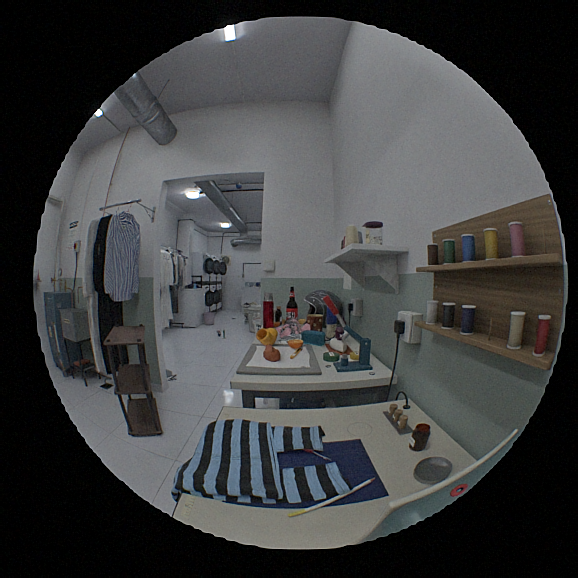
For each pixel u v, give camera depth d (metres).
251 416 0.550
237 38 0.904
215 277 7.655
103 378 1.794
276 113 1.935
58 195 1.426
